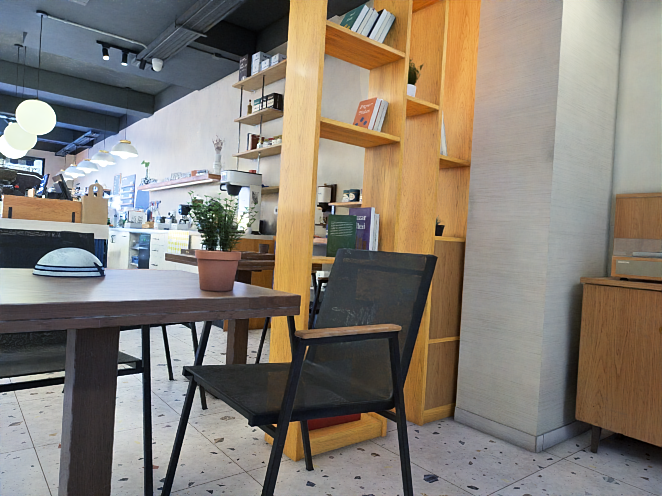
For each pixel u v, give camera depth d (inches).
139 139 352.74
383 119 87.24
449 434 88.48
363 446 80.95
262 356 138.82
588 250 92.13
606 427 80.36
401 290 58.63
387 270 61.73
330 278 70.32
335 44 81.24
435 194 91.65
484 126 93.43
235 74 233.85
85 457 41.92
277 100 193.89
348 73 165.64
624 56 96.84
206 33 203.66
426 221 92.67
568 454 82.70
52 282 40.06
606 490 70.62
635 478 75.09
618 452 84.85
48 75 289.64
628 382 78.07
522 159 86.86
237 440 80.34
